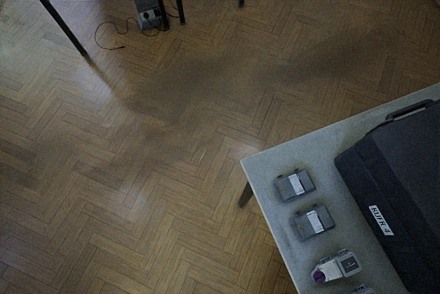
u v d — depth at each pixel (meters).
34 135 1.483
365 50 1.676
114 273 1.242
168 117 1.519
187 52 1.674
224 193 1.369
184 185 1.384
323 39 1.707
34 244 1.288
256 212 1.336
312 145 0.689
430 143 0.491
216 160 1.430
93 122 1.510
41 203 1.354
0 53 1.672
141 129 1.494
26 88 1.587
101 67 1.638
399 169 0.474
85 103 1.552
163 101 1.554
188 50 1.680
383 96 1.562
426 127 0.502
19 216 1.333
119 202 1.355
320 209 0.610
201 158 1.434
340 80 1.601
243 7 1.802
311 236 0.602
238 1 1.820
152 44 1.697
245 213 1.334
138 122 1.509
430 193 0.460
